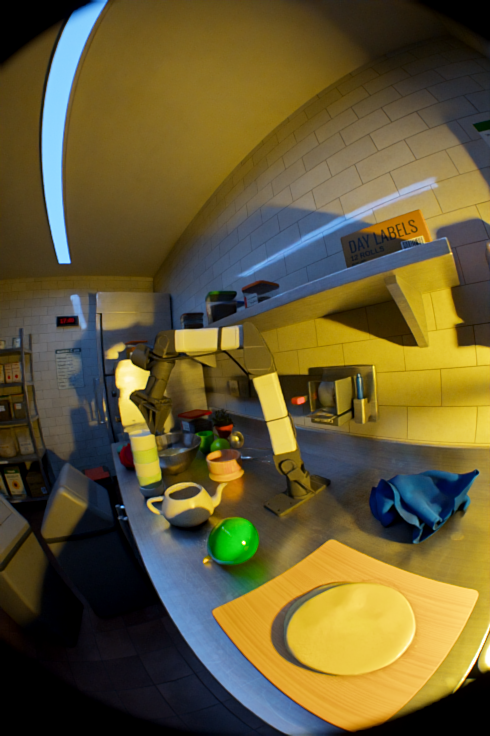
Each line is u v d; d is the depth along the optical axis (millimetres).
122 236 1580
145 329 1834
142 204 1266
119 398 1125
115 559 632
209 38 259
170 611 187
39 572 362
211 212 1338
